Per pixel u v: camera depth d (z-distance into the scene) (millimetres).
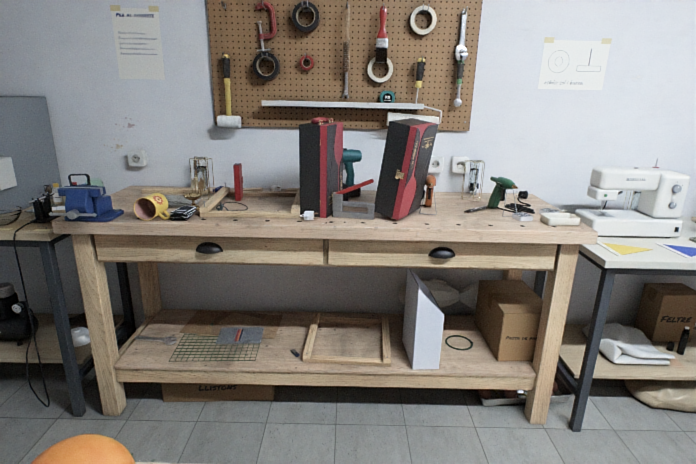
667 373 1988
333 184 1759
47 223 1756
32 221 1728
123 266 2268
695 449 1826
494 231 1628
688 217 2225
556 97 2077
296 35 1982
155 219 1665
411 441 1837
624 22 1978
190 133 2137
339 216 1738
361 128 2104
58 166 2190
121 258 1728
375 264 1730
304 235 1636
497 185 1846
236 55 2009
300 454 1761
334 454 1764
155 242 1707
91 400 2036
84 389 2108
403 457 1757
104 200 1668
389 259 1724
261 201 1957
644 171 1835
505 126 2119
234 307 2421
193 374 1903
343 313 2357
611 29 1987
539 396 1900
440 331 1848
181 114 2110
